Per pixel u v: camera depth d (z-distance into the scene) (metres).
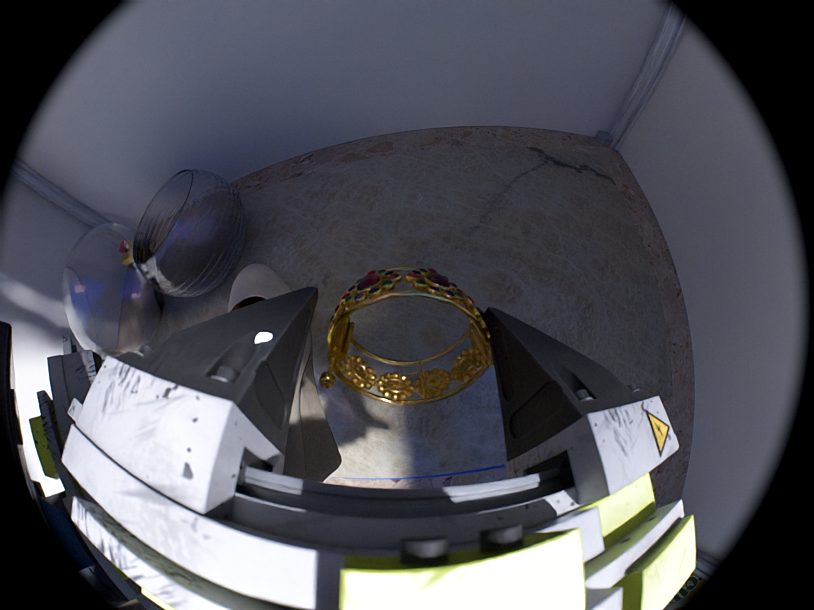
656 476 0.183
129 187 0.278
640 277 0.262
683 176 0.175
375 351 0.290
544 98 0.275
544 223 0.300
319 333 0.303
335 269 0.320
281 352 0.059
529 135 0.345
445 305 0.292
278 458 0.055
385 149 0.365
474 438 0.253
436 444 0.257
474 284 0.294
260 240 0.350
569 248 0.288
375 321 0.298
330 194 0.352
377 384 0.118
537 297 0.280
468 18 0.156
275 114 0.287
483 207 0.316
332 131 0.351
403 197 0.334
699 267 0.192
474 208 0.317
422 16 0.158
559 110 0.293
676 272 0.253
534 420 0.061
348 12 0.145
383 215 0.330
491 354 0.099
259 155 0.363
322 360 0.295
